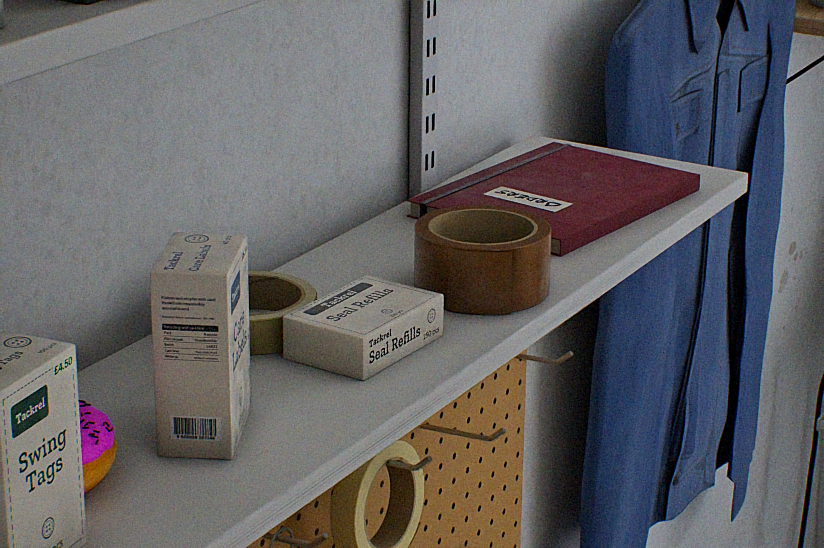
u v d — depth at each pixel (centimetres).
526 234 140.5
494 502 183.9
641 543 206.1
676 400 210.2
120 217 129.0
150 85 129.1
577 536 208.5
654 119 186.1
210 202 137.7
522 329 133.4
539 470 196.5
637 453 199.7
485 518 182.8
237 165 139.8
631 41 180.2
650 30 183.8
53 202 122.7
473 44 167.4
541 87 180.6
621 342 191.7
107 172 126.9
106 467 109.0
